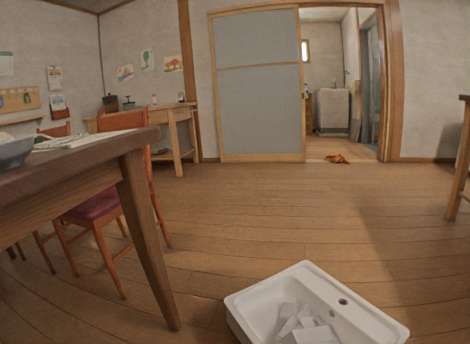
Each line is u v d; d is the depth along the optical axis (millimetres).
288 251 1161
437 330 522
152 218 606
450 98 1960
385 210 1413
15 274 966
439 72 1913
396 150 2368
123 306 848
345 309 617
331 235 1244
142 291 942
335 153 3019
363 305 610
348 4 2009
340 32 4056
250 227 1436
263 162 2844
